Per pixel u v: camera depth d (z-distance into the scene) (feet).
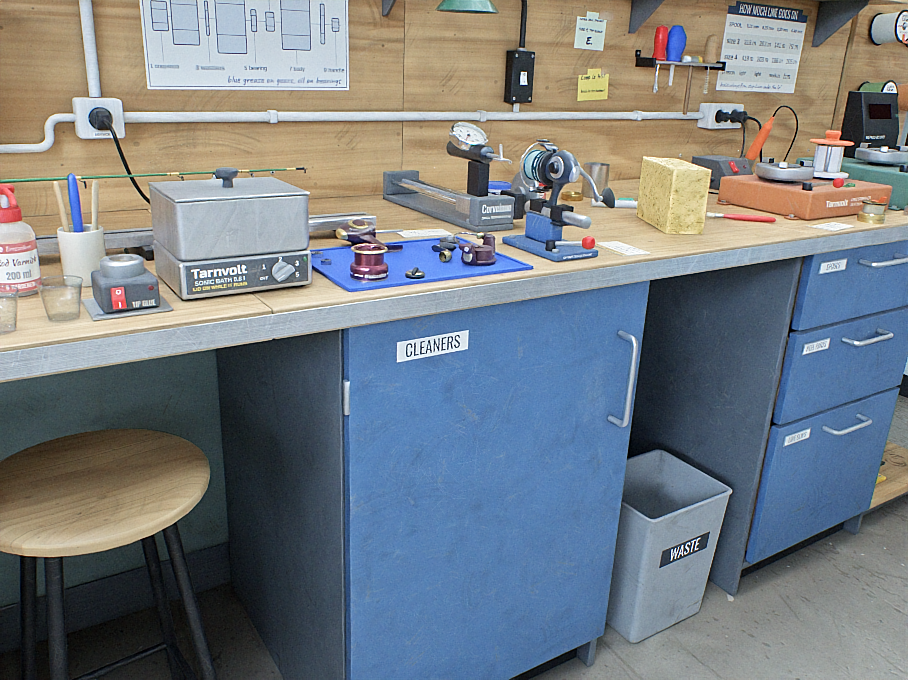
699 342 6.040
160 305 3.024
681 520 5.339
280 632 5.041
